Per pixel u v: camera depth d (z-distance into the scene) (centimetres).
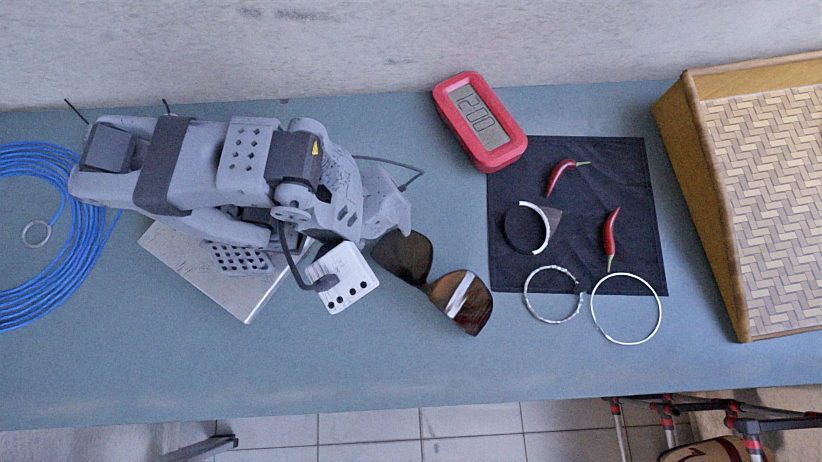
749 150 52.1
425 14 45.9
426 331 46.5
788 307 46.5
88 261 48.7
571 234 49.4
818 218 49.5
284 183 24.9
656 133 53.3
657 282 47.8
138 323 46.9
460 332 46.4
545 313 47.0
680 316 46.8
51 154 53.1
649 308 47.0
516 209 50.4
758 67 47.8
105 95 56.4
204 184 25.4
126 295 47.8
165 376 45.3
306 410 44.2
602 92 55.1
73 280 48.0
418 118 54.2
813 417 71.5
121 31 45.9
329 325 46.7
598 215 50.1
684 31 50.6
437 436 120.5
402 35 48.8
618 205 50.4
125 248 49.4
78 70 51.4
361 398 44.5
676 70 57.9
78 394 44.8
